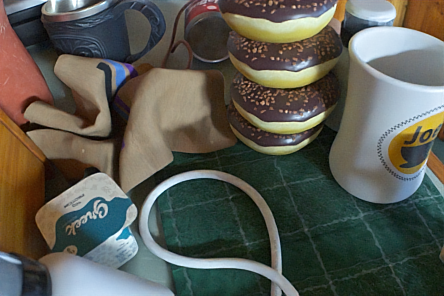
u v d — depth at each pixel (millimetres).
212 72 361
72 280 169
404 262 282
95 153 300
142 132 304
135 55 426
